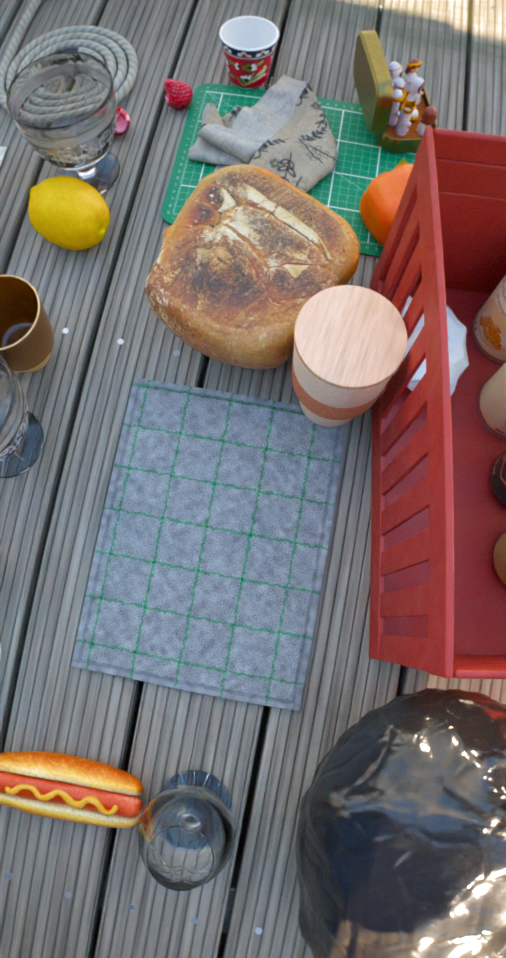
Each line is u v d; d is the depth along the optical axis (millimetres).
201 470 578
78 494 581
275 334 504
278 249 512
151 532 570
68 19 671
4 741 565
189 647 555
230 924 525
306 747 546
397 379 486
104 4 685
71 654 559
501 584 558
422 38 664
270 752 546
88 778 502
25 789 495
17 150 640
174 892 528
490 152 406
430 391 389
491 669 342
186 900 527
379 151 632
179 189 625
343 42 663
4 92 643
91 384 596
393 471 493
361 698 552
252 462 579
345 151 632
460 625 553
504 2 677
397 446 577
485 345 578
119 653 554
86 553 572
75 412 610
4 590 568
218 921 524
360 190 624
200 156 619
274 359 527
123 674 551
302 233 516
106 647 555
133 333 604
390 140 611
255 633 556
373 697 552
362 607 564
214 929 523
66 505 579
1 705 553
